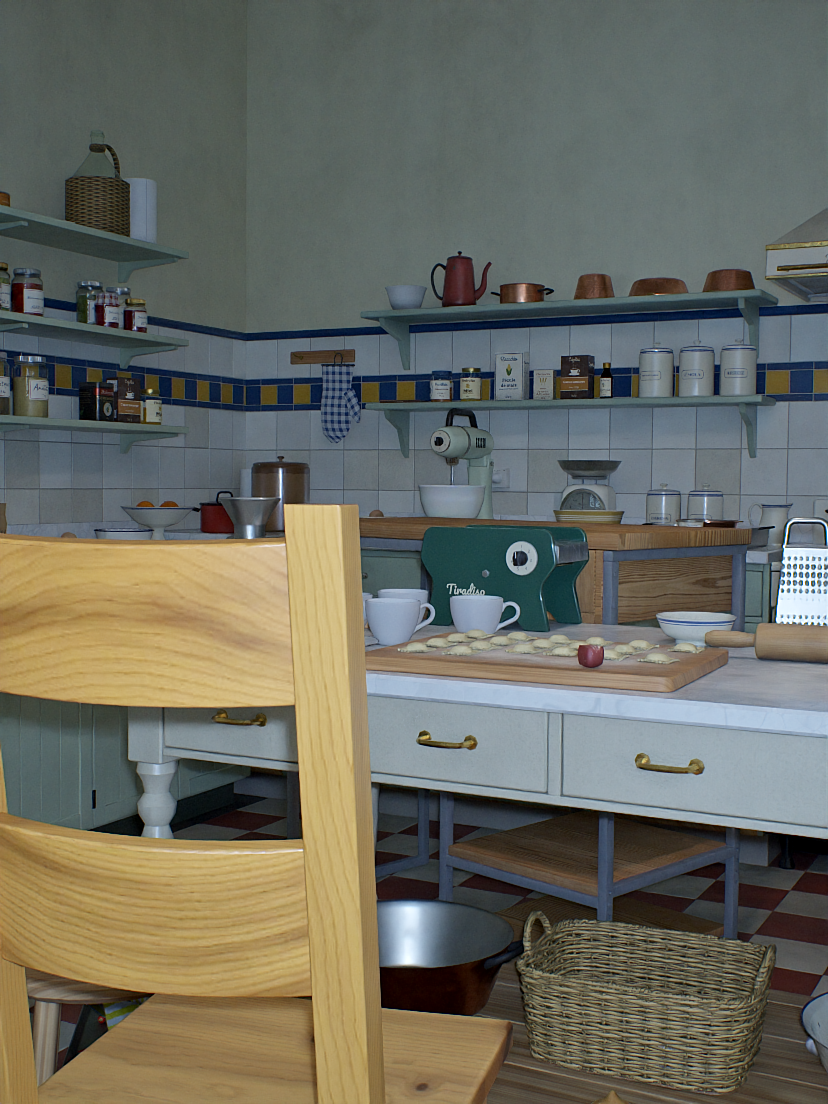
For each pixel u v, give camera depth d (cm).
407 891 358.1
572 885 282.7
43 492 430.1
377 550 430.9
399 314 469.2
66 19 433.2
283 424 520.5
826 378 426.4
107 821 386.6
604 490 436.7
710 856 302.4
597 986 199.3
